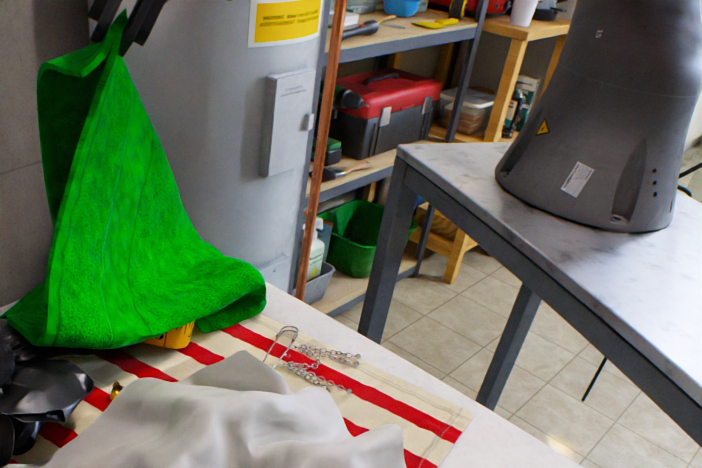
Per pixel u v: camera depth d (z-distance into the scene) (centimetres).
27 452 39.7
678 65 63.2
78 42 135.3
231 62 106.4
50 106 39.3
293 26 105.7
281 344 47.1
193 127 114.8
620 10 64.7
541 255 69.6
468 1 174.0
